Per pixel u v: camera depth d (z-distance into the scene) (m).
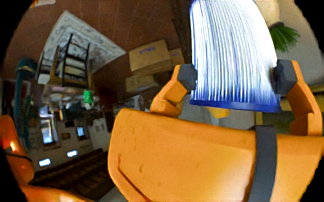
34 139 2.512
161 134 0.050
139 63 1.728
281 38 0.121
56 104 1.399
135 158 0.056
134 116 0.071
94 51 1.406
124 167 0.063
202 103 0.072
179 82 0.072
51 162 3.243
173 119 0.051
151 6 0.892
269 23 0.126
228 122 1.397
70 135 5.724
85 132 7.407
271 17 0.105
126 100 5.827
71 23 0.639
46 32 0.460
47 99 0.942
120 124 0.080
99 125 7.189
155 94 7.238
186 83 0.071
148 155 0.051
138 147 0.058
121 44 1.522
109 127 7.058
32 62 0.584
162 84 4.989
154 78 2.829
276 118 0.354
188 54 0.765
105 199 1.846
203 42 0.070
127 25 1.132
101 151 6.951
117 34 1.248
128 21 1.061
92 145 7.588
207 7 0.059
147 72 1.990
